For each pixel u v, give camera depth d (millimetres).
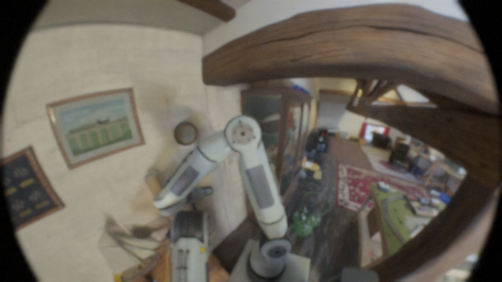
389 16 95
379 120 1101
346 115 5150
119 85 320
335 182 2242
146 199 523
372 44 159
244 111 979
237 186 1255
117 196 386
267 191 293
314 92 3820
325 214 1545
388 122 855
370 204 1509
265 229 304
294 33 267
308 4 208
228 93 852
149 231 541
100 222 297
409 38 89
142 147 478
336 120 5584
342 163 2965
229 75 496
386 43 135
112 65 266
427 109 309
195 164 284
